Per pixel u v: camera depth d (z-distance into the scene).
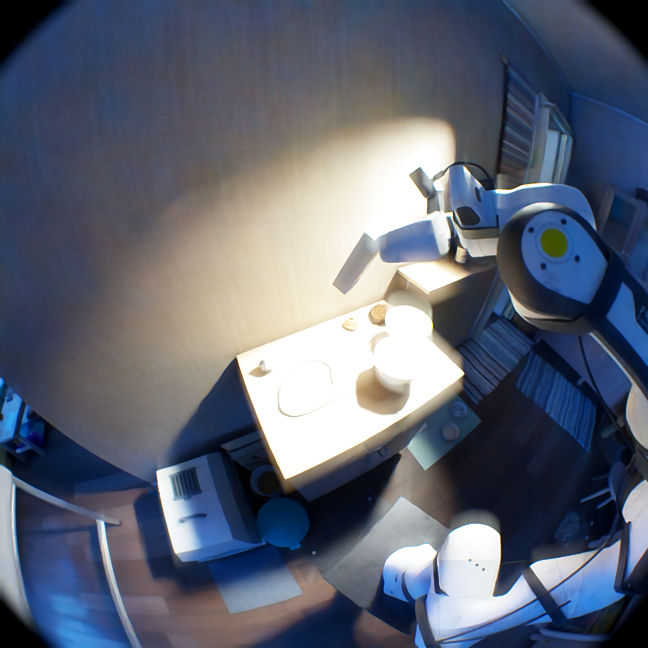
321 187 0.577
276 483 1.162
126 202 0.361
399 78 0.417
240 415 1.031
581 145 0.811
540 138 0.730
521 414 1.372
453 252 1.048
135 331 0.552
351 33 0.284
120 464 0.825
